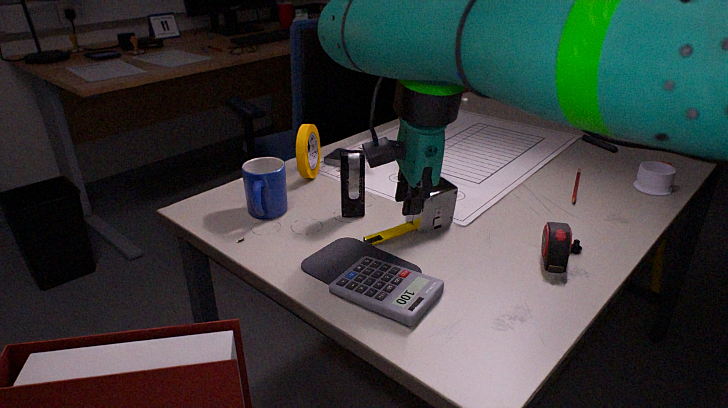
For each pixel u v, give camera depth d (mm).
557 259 812
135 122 2605
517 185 1097
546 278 812
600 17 349
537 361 657
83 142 2450
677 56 309
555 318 729
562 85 380
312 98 1678
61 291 1996
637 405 1507
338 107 1755
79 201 1963
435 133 792
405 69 559
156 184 2826
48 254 1952
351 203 965
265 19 3120
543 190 1082
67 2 2321
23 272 2108
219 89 2899
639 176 1074
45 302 1938
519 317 731
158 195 2709
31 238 1889
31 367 619
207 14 2605
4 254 2225
